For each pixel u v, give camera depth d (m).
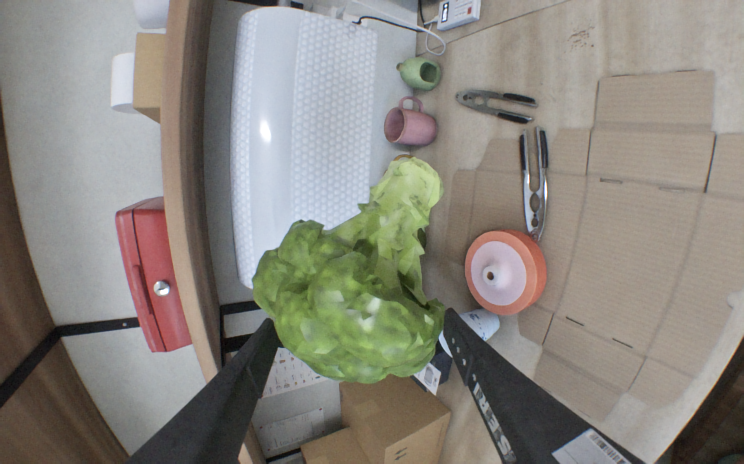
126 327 0.395
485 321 0.445
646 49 0.212
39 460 0.198
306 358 0.124
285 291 0.128
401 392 0.667
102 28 0.262
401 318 0.112
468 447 0.543
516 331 0.437
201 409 0.070
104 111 0.305
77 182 0.306
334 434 0.641
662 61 0.201
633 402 0.256
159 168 0.384
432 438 0.582
